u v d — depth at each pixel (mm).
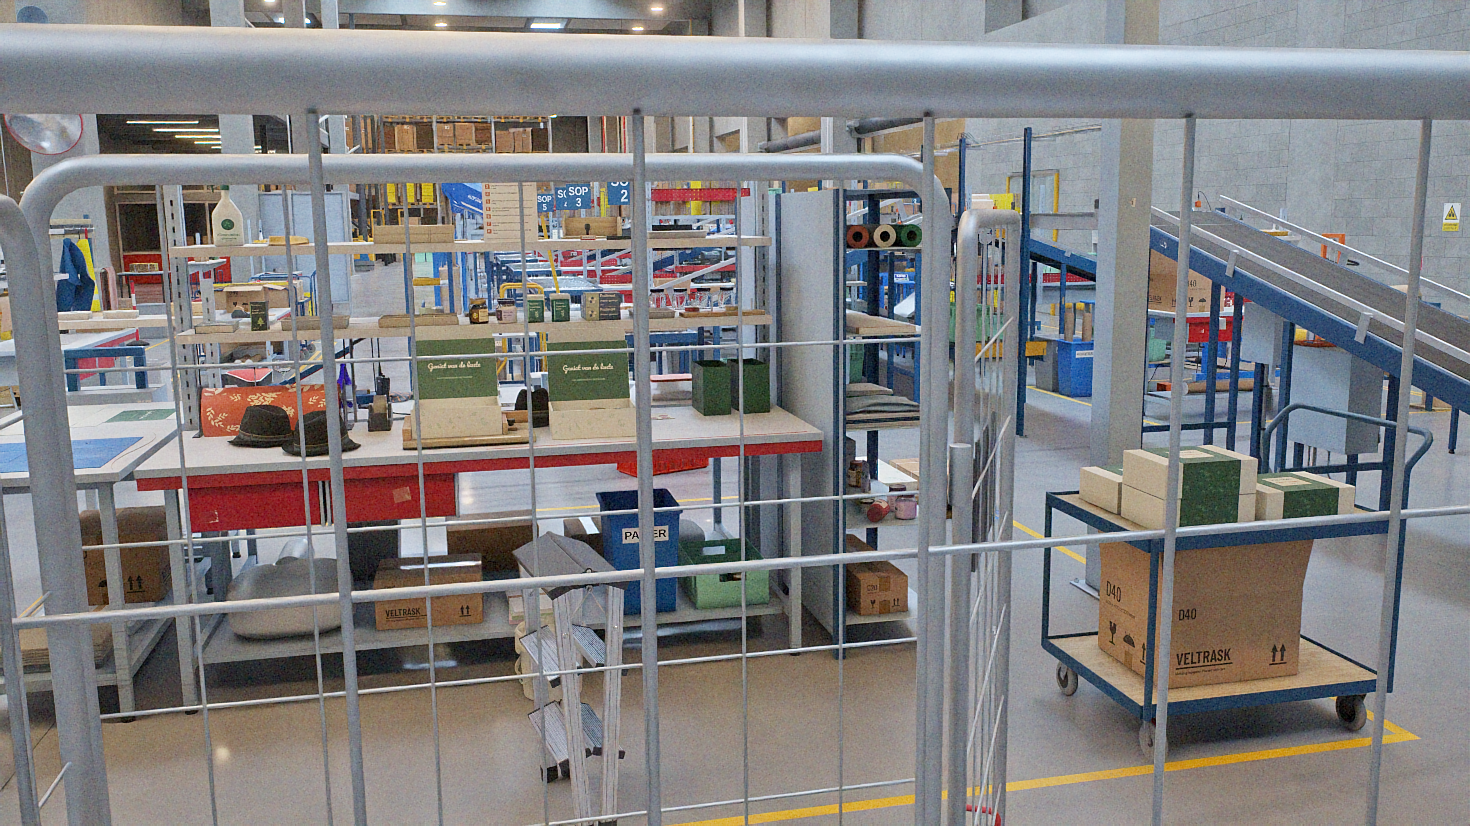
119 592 4084
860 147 31538
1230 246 6686
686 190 10818
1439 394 5285
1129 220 5115
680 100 374
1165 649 452
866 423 4594
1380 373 6579
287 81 347
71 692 995
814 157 1095
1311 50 426
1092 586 5459
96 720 1038
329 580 4519
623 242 4753
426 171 1020
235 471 4057
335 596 384
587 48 365
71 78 334
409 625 4603
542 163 1041
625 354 4712
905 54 387
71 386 5772
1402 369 458
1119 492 3929
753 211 5164
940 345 1149
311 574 1060
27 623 365
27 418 955
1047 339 11467
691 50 372
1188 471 3665
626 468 8048
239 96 346
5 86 332
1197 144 15937
